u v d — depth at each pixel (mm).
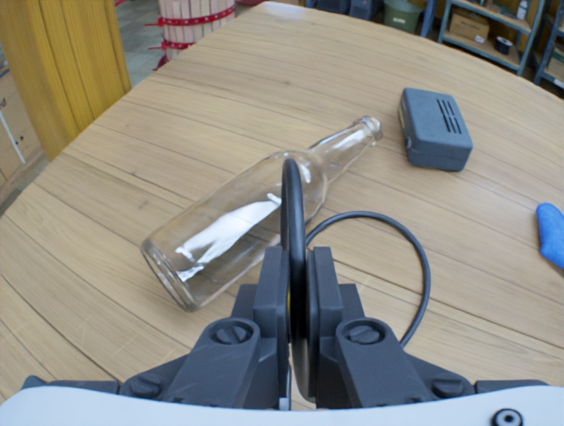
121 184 327
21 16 258
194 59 473
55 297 253
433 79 460
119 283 265
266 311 80
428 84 450
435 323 250
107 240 289
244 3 2475
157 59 1938
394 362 63
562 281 268
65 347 228
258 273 275
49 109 368
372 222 306
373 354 66
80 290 258
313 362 85
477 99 439
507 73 507
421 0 2325
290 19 567
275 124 381
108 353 230
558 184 346
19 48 302
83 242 286
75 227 296
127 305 254
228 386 58
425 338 243
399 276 275
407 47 520
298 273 110
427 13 1767
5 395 194
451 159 330
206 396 56
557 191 339
